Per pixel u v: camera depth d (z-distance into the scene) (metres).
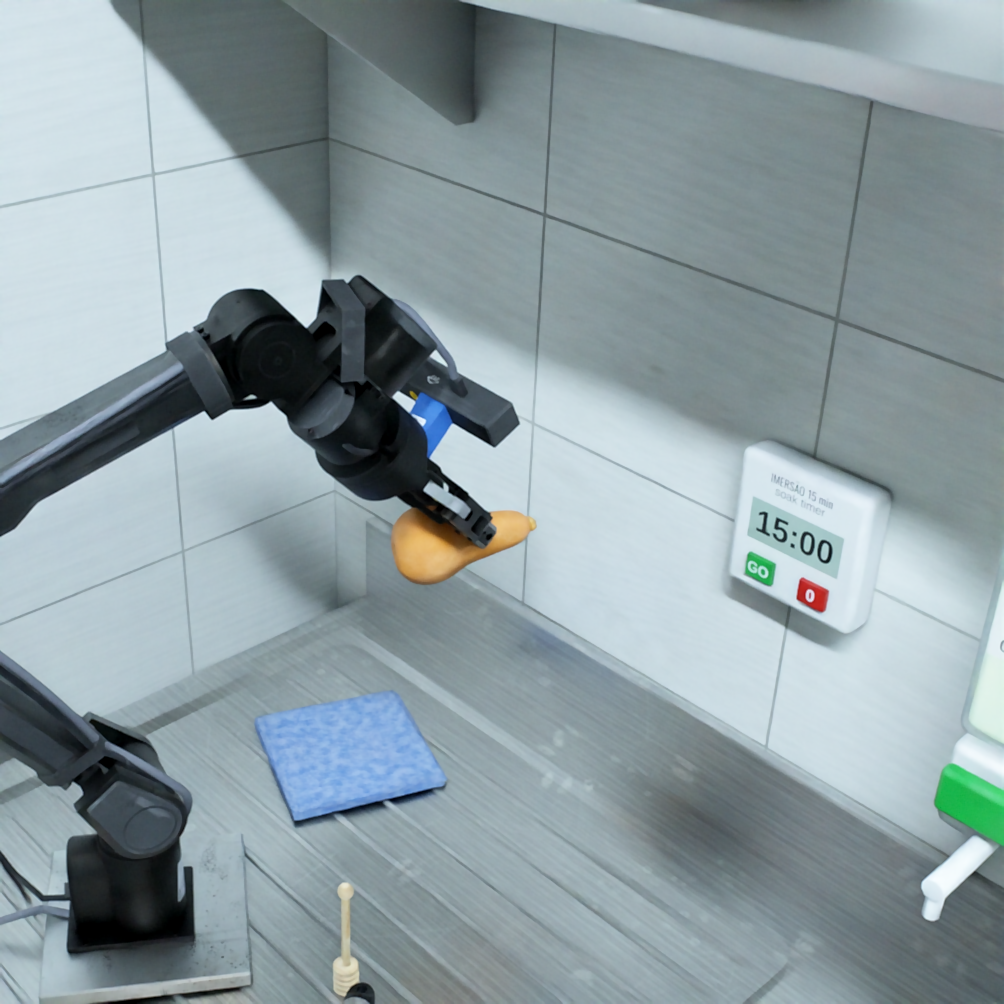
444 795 1.329
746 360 1.125
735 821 1.286
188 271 1.361
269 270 1.429
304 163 1.409
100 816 1.050
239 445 1.490
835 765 1.194
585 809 1.324
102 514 1.399
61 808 1.294
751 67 0.677
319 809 1.302
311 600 1.656
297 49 1.351
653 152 1.124
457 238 1.325
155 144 1.283
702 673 1.276
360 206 1.415
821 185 1.023
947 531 1.040
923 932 1.163
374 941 1.174
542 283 1.263
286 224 1.422
